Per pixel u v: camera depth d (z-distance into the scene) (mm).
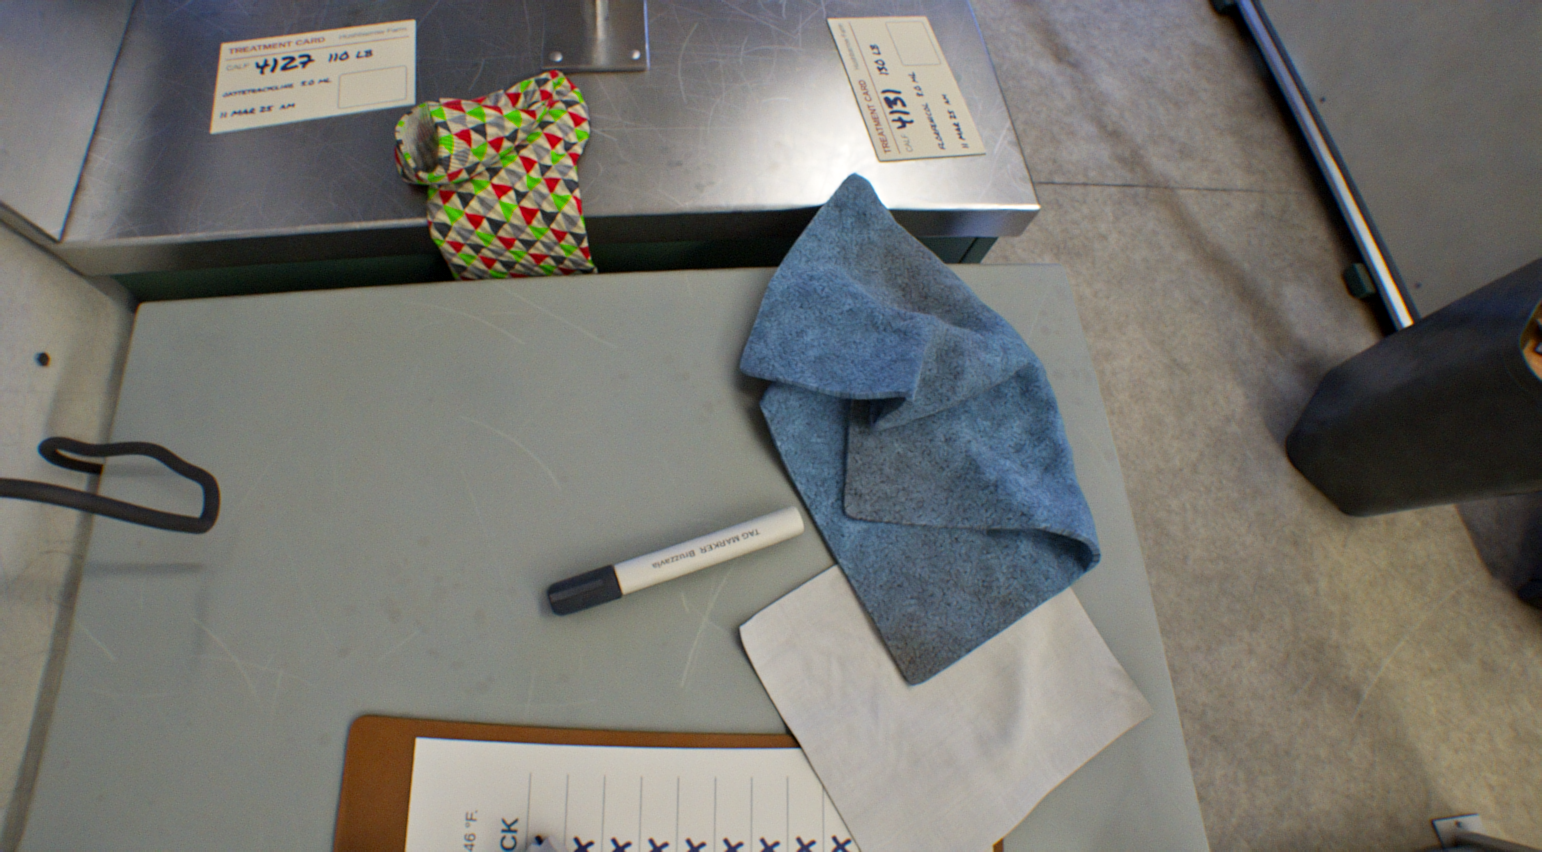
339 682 327
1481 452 1102
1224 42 1919
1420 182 1481
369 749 316
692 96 452
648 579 349
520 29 458
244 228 386
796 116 455
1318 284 1633
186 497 348
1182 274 1585
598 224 423
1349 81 1620
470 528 361
